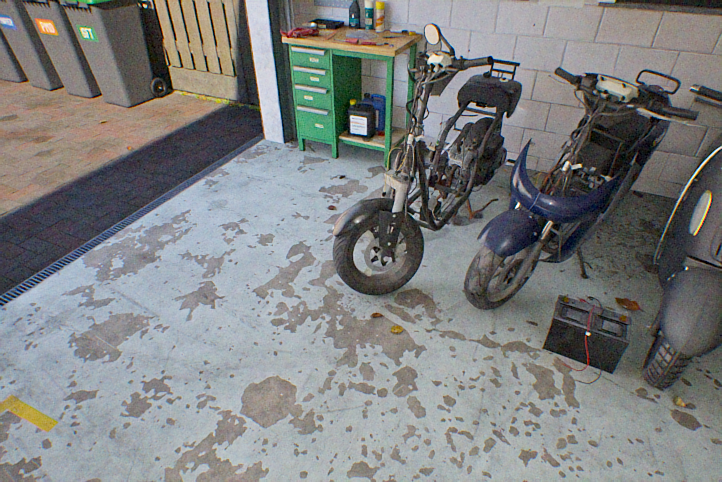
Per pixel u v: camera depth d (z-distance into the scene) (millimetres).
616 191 2632
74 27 4187
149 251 2679
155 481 1615
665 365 1709
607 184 1902
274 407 1851
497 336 2152
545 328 2192
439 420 1804
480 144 2887
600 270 2536
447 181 2917
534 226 1978
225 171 3473
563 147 2637
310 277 2492
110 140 3930
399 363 2027
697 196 1810
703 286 1660
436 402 1868
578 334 1949
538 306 2311
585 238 2376
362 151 3749
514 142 3426
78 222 2925
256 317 2252
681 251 1924
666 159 3040
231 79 4585
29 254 2659
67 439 1742
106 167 3530
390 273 2349
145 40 4454
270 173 3447
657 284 2442
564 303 2034
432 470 1645
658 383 1774
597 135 2645
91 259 2620
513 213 2011
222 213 3005
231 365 2019
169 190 3251
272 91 3624
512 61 3125
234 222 2920
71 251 2685
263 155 3692
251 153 3721
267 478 1623
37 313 2276
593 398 1883
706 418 1809
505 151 2934
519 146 3429
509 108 2739
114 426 1785
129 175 3428
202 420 1805
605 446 1717
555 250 2332
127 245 2726
